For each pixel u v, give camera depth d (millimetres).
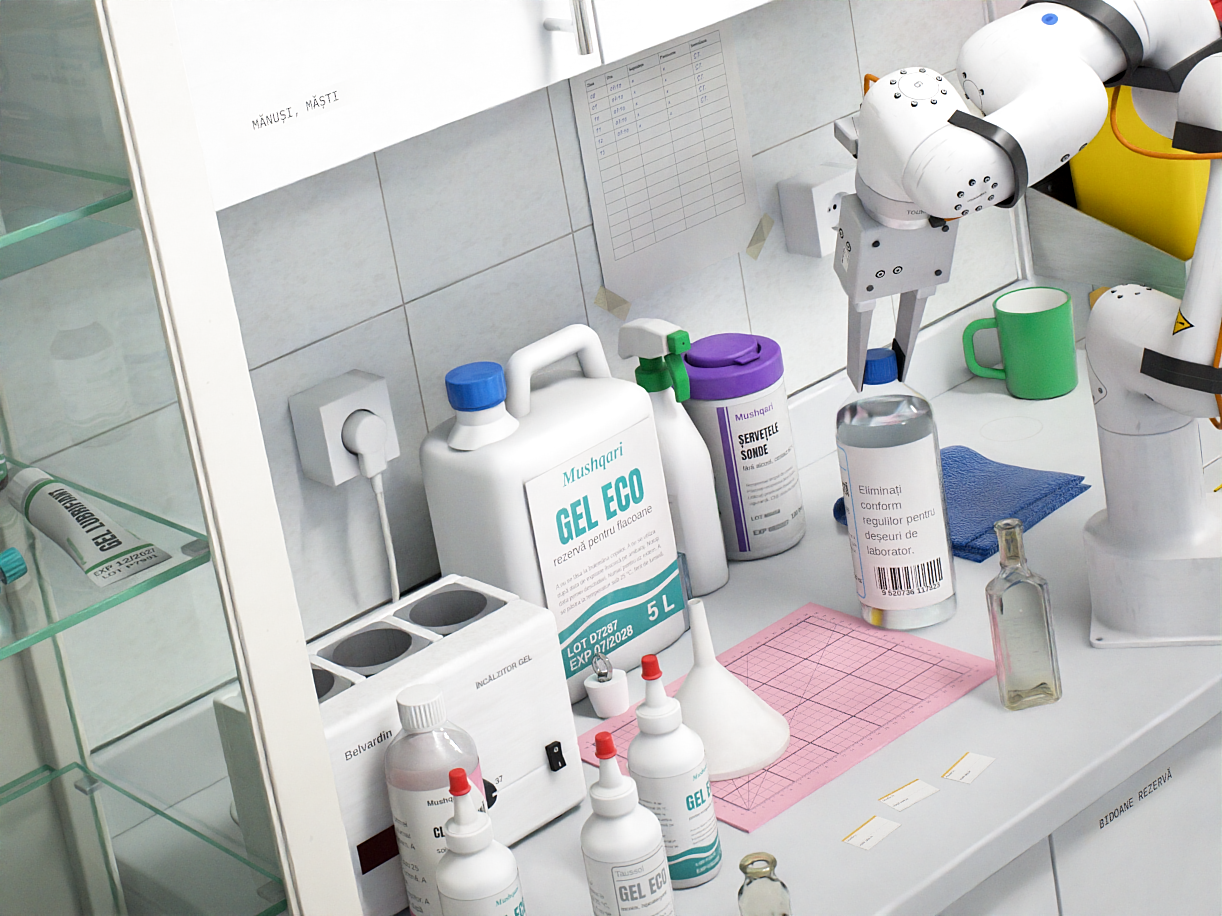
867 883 1806
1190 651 2040
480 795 1810
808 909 1788
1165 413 2031
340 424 2130
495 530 2095
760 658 2154
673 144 2399
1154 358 1955
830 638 2166
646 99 2373
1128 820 1977
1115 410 2044
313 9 1739
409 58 1794
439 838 1794
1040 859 1913
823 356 2555
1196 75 1957
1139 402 2037
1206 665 2014
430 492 2150
